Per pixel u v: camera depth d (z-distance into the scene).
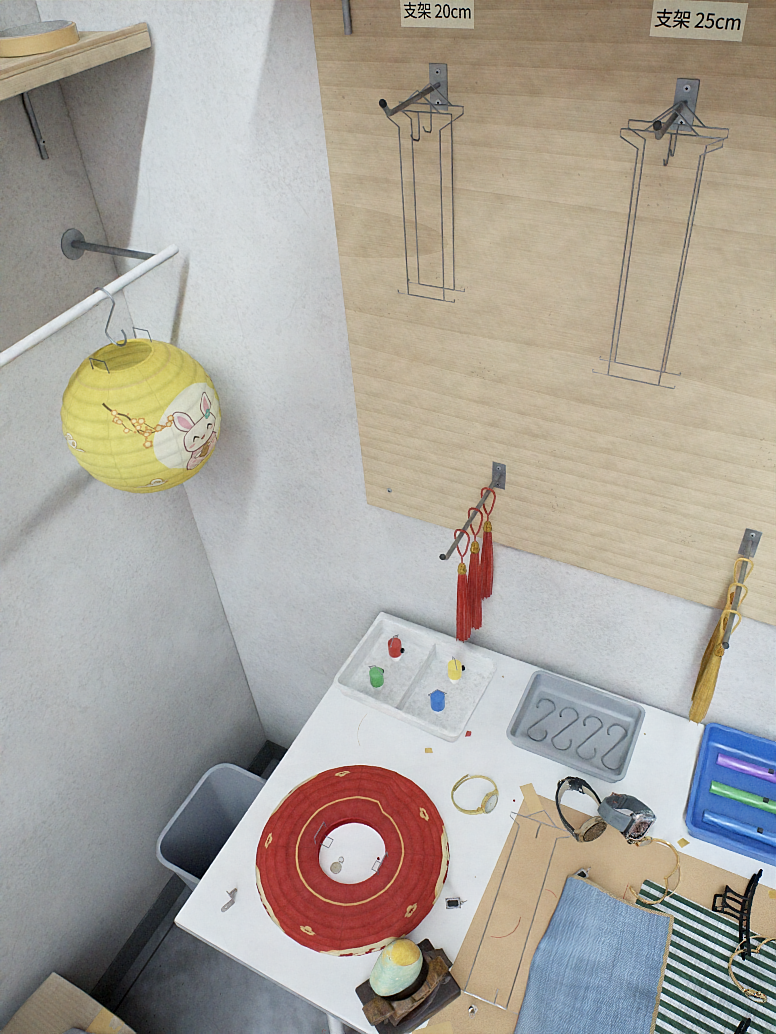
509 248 0.764
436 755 1.079
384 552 1.195
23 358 0.971
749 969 0.846
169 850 1.494
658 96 0.615
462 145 0.718
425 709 1.134
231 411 1.150
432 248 0.804
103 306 1.066
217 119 0.839
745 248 0.659
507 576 1.097
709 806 0.993
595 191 0.689
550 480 0.930
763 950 0.860
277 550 1.331
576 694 1.123
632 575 0.965
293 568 1.344
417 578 1.197
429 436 0.977
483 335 0.843
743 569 0.815
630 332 0.760
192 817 1.545
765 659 0.968
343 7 0.680
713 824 0.966
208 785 1.572
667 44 0.589
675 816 0.989
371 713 1.137
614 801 0.973
